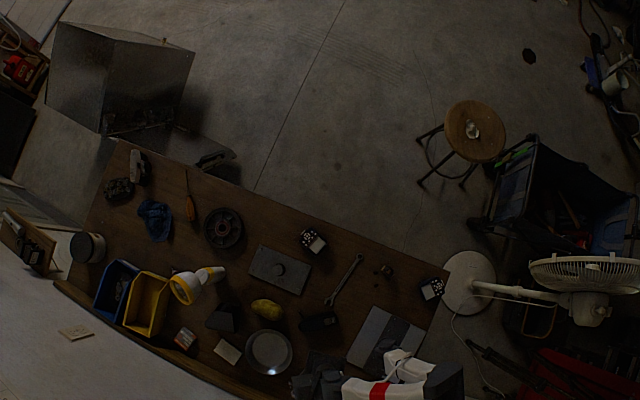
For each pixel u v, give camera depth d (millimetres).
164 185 1027
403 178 1899
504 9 2017
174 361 890
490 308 1782
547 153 1376
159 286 985
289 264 970
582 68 1933
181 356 932
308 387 674
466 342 1744
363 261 968
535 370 1543
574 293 828
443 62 1978
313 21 2058
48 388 496
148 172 1003
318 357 812
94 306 913
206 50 2073
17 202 1625
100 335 831
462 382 542
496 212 1589
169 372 840
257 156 1957
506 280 1795
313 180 1923
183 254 997
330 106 1973
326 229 985
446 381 517
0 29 1593
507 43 1979
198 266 991
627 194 1283
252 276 979
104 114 1344
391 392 555
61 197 2008
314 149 1945
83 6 2239
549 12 2004
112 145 2027
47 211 1842
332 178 1919
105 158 2019
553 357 1425
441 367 576
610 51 1942
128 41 1231
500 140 1333
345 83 1987
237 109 2002
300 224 990
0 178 1914
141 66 1417
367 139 1937
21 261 956
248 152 1963
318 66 2011
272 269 938
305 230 987
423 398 509
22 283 821
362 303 954
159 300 916
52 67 1275
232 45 2066
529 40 1976
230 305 948
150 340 933
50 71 1286
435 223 1859
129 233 1015
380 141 1932
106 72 1227
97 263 1009
